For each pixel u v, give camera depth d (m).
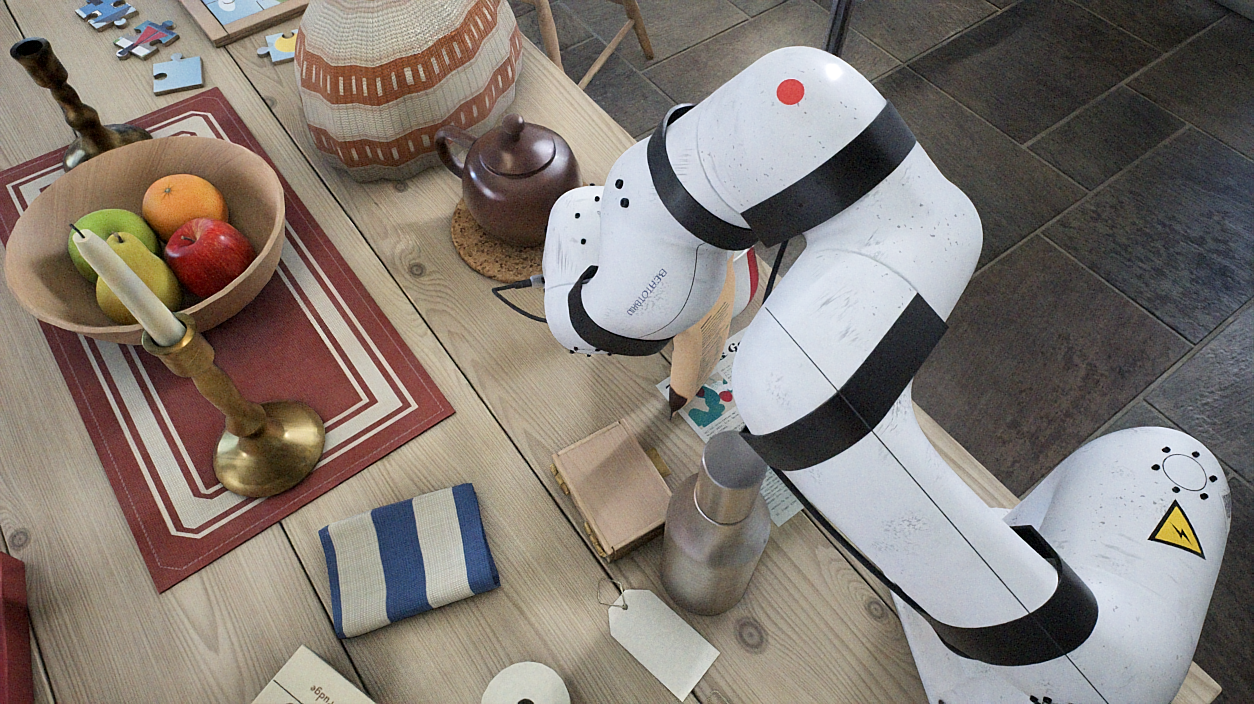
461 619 0.640
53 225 0.779
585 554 0.670
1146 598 0.372
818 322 0.349
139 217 0.774
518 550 0.671
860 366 0.340
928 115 2.103
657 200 0.449
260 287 0.763
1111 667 0.353
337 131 0.842
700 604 0.616
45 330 0.790
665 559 0.604
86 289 0.782
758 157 0.377
